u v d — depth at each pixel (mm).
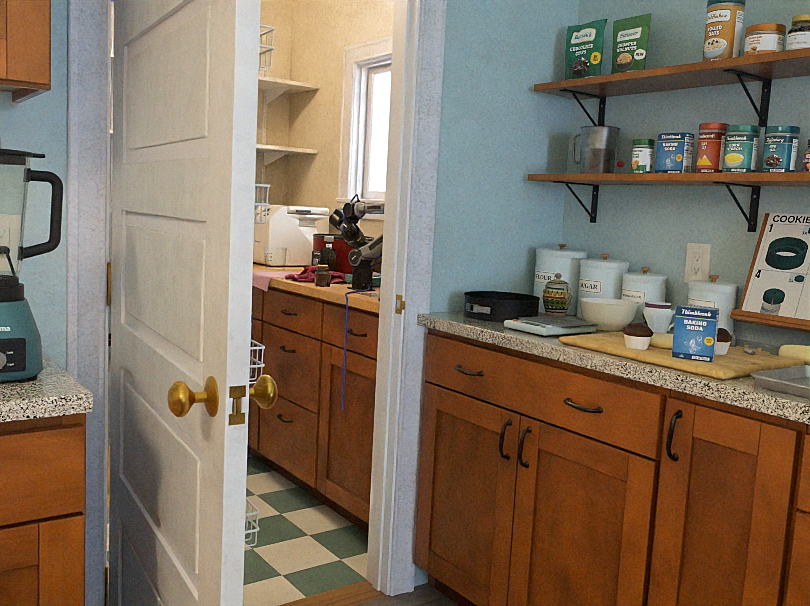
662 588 1701
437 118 2321
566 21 2621
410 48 2287
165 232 1409
